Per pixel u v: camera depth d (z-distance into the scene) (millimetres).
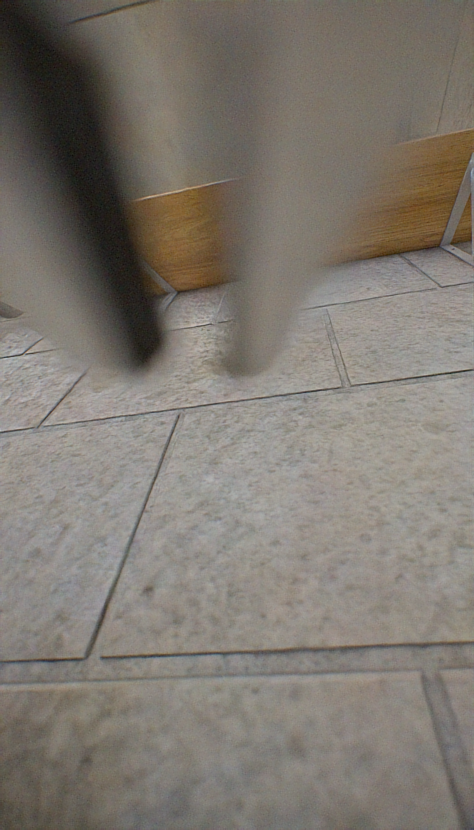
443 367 270
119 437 270
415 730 111
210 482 215
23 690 140
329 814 100
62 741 125
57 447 274
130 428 277
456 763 105
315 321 382
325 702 121
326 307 414
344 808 101
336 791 104
